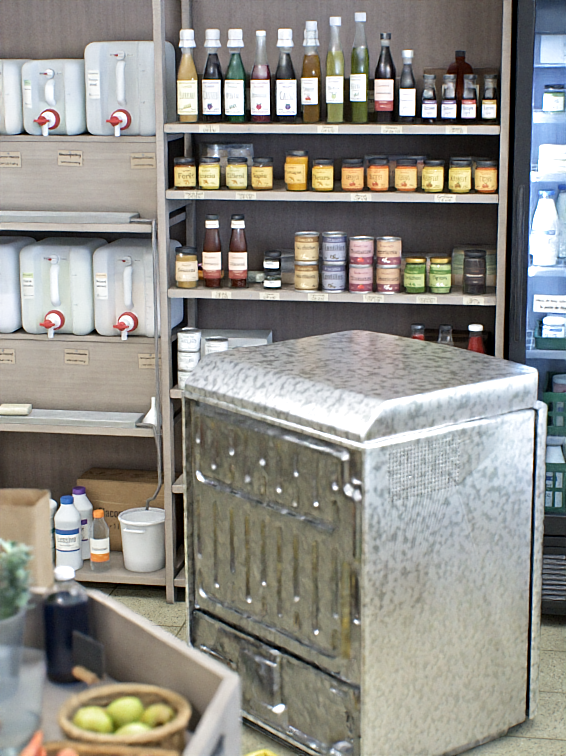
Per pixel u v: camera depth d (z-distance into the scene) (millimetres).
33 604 2735
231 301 5212
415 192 4667
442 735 3909
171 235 5201
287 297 4770
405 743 3830
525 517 3966
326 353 4156
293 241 5129
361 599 3720
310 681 3904
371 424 3601
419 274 4698
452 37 4897
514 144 4509
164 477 4970
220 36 5029
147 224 4806
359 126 4618
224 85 4830
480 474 3836
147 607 5030
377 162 4657
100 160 4920
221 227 5164
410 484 3692
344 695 3810
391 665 3754
